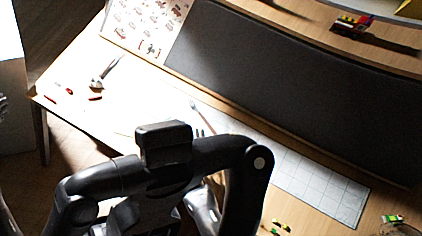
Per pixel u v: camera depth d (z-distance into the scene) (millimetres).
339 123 1543
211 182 1547
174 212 1206
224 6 1640
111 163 967
